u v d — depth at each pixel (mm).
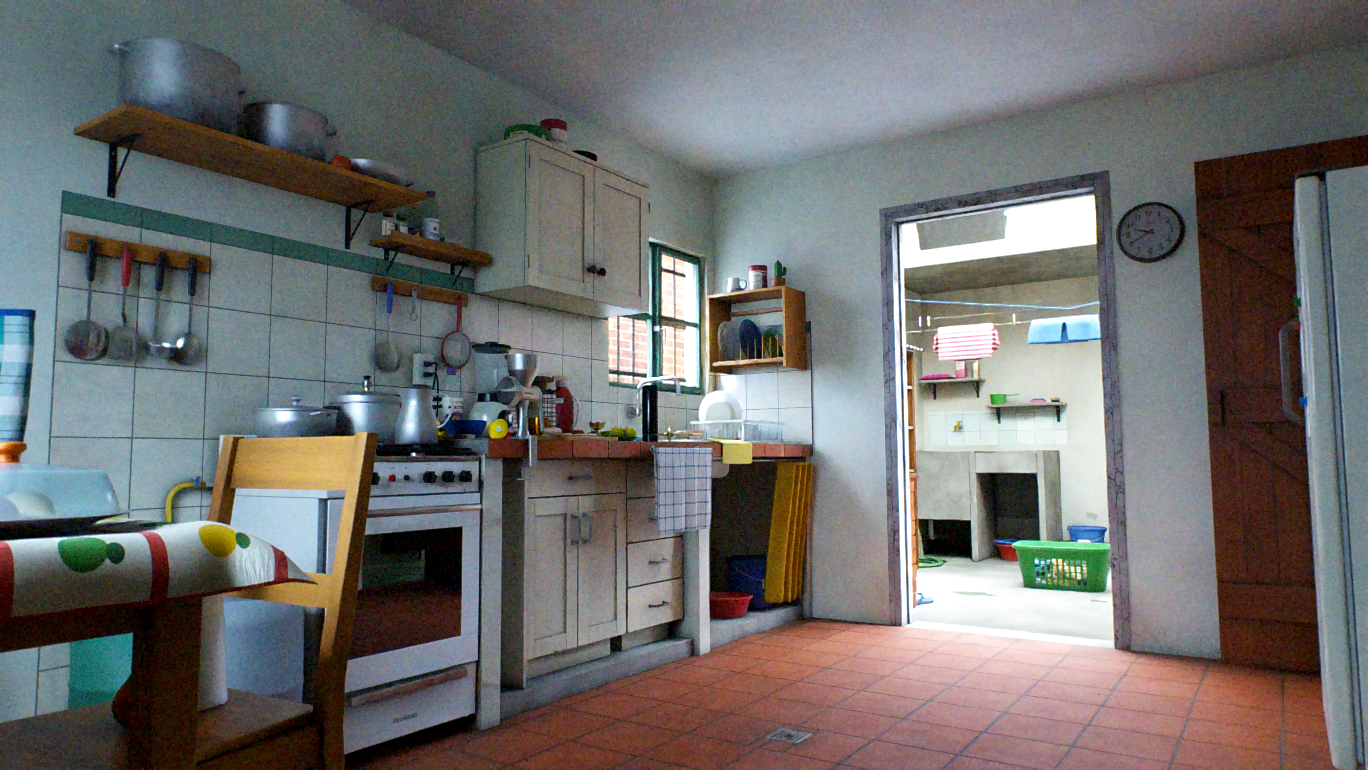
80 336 2375
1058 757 2470
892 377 4496
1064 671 3453
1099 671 3450
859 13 3253
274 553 1077
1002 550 7124
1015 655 3735
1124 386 3901
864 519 4536
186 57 2391
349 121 3151
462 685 2703
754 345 4865
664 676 3413
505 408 3351
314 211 3017
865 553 4521
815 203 4807
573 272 3658
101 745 1210
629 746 2587
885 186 4587
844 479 4611
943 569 6587
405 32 3377
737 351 4879
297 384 2923
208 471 2667
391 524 2510
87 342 2389
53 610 902
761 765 2420
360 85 3197
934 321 8015
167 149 2537
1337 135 3529
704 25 3336
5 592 868
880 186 4603
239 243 2783
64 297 2374
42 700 2286
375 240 3173
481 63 3645
